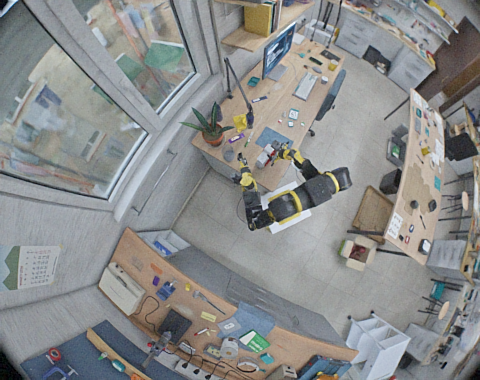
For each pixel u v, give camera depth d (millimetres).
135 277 918
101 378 256
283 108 1307
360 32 1893
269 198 1417
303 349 790
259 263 1753
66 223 526
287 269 1730
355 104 2163
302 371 711
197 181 1871
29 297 276
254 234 1821
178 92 910
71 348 282
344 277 1677
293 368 732
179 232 1835
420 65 1575
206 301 887
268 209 751
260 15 717
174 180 1392
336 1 1649
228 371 707
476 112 1306
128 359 480
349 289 1638
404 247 1030
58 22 152
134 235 981
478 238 924
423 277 1560
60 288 518
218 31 781
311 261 1740
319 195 659
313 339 821
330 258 1737
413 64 1671
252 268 1742
